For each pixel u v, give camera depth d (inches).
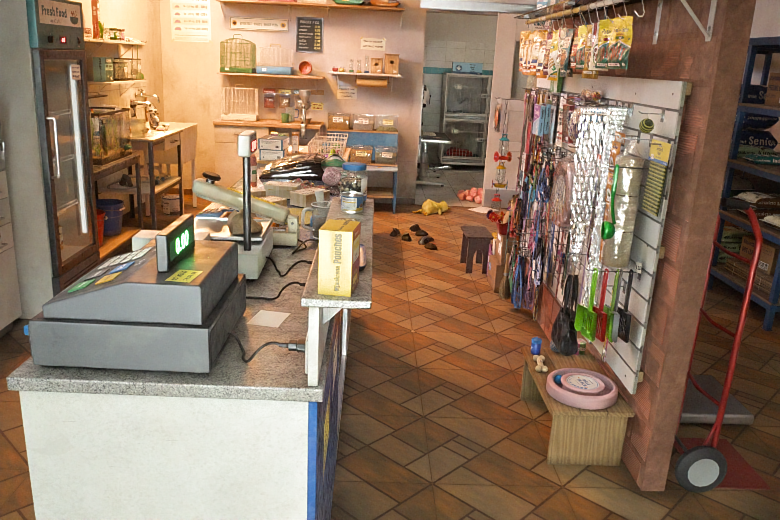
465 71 391.84
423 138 333.26
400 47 281.61
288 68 272.46
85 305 51.74
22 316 149.71
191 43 279.22
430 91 413.71
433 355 146.01
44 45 136.00
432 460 107.22
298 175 139.25
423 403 125.15
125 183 226.60
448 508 95.72
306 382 53.01
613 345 111.34
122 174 241.33
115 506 55.22
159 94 279.80
